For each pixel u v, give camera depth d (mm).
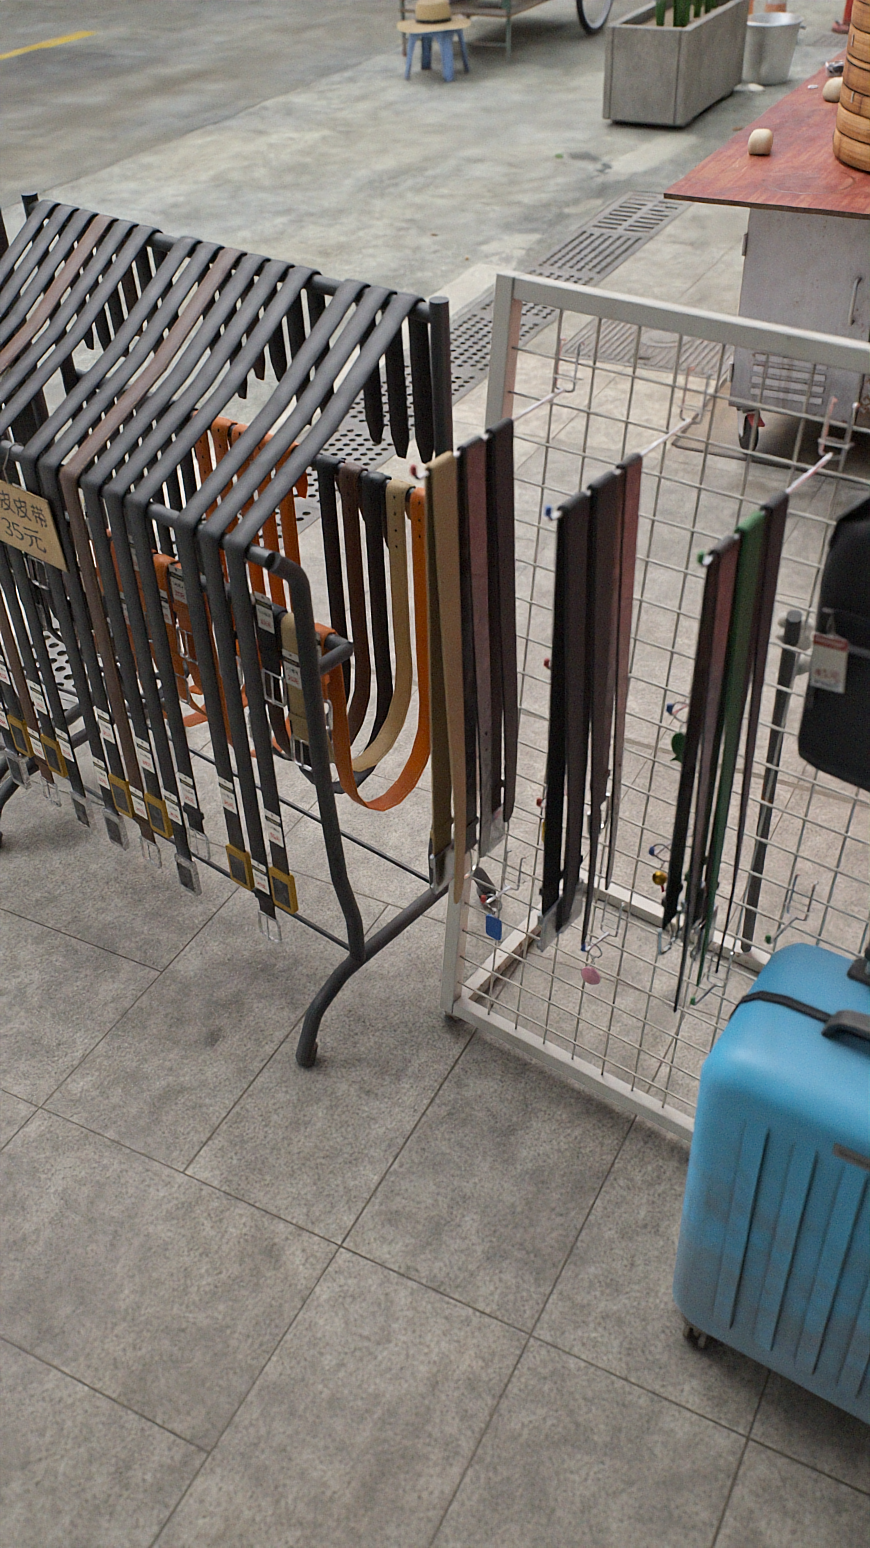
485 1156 1888
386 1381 1641
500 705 1670
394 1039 2059
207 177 5913
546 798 1497
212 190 5751
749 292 3314
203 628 1680
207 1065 2032
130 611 1776
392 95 7018
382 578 1920
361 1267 1761
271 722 1958
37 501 1773
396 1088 1986
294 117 6717
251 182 5829
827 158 3307
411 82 7239
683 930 1545
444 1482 1546
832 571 1269
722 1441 1572
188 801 1941
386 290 1637
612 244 5018
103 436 1722
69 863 2403
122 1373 1661
